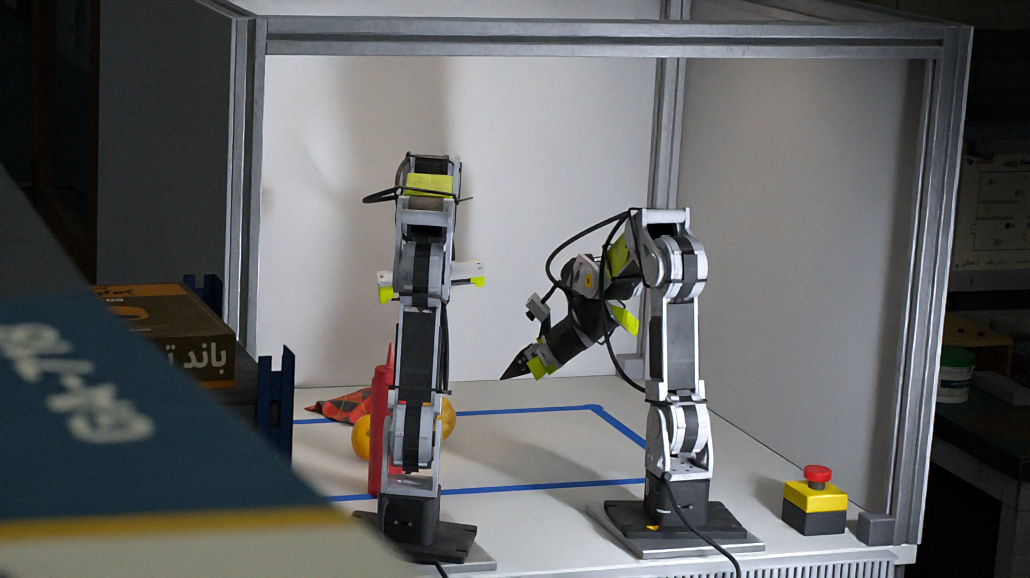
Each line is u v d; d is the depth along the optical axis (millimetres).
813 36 2695
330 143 3452
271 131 3418
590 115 3576
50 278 741
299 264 3482
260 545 338
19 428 392
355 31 2515
